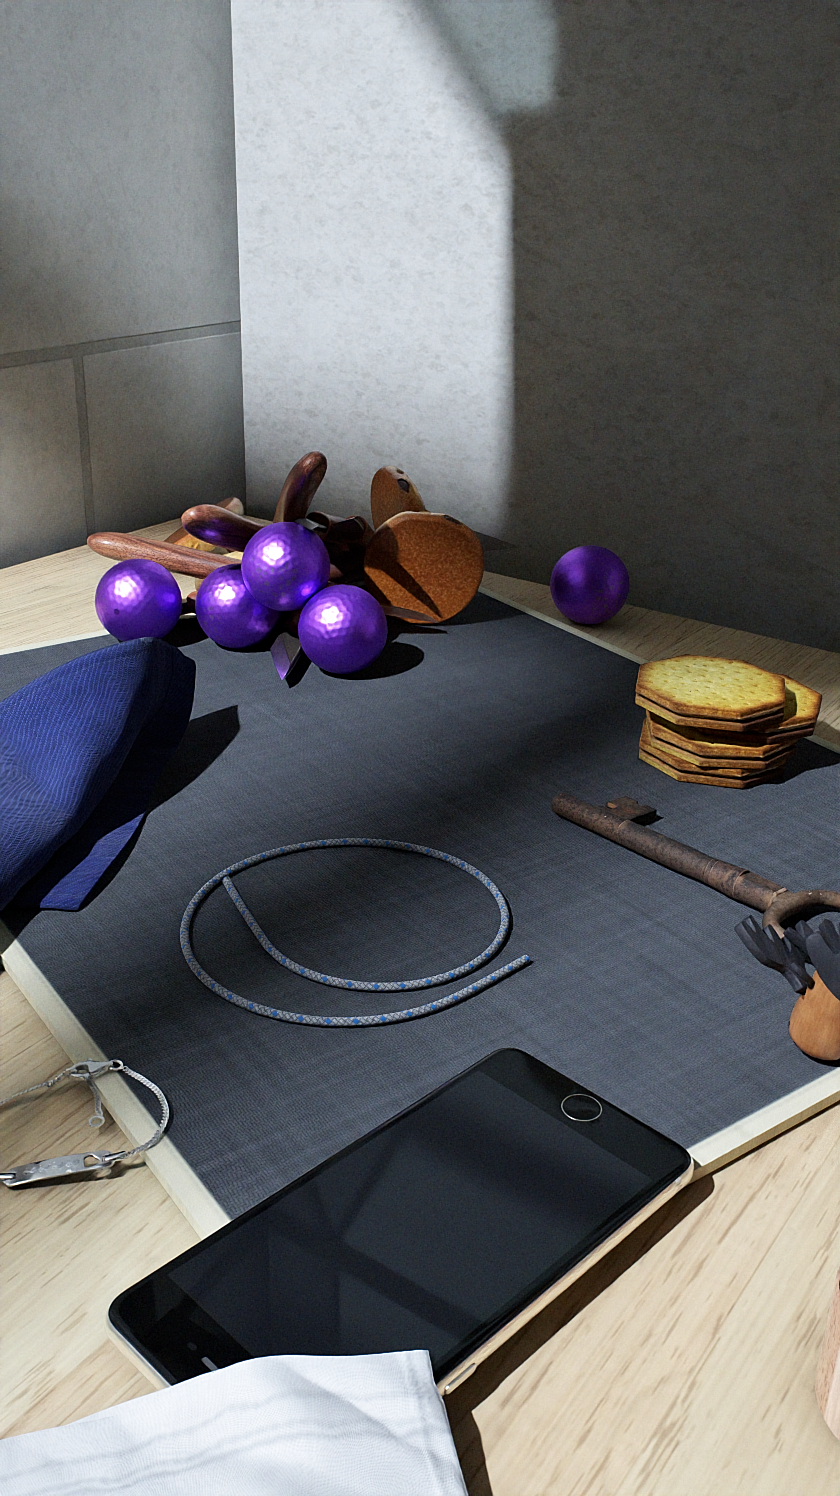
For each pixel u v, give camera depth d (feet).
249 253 2.974
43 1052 1.278
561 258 2.547
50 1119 1.194
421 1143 1.124
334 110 2.726
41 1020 1.323
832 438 2.363
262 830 1.655
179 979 1.366
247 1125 1.171
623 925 1.479
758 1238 1.086
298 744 1.884
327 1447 0.849
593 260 2.511
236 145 2.897
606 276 2.506
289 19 2.717
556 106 2.453
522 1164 1.104
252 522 2.181
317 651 2.064
